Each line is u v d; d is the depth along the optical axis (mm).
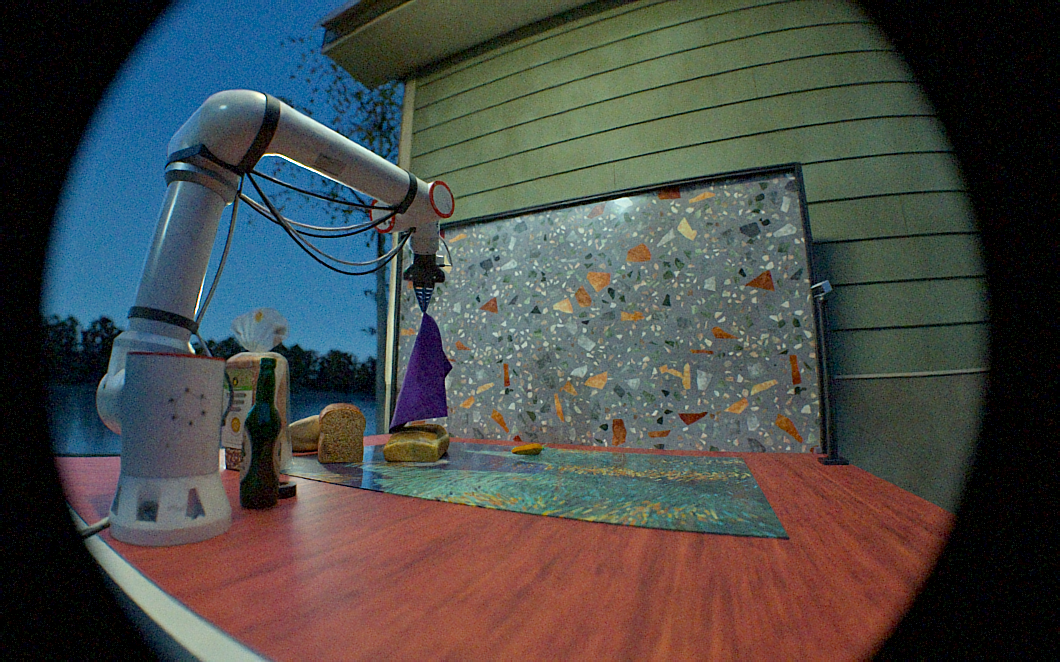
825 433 1125
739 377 1259
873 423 1216
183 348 562
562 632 290
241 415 841
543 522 565
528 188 1901
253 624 275
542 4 1892
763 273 1264
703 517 566
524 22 2005
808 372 1177
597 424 1426
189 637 244
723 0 1588
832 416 965
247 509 570
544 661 254
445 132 2171
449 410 1684
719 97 1559
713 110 1570
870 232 1278
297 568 384
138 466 408
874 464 1198
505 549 463
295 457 1053
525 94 1969
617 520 564
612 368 1429
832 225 1338
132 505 394
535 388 1539
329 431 999
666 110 1650
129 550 364
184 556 378
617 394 1411
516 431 1549
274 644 253
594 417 1434
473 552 452
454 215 2069
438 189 875
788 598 318
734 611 307
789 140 1430
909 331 1199
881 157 1282
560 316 1533
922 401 1153
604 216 1509
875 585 313
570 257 1545
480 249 1718
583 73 1843
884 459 1186
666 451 1279
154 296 540
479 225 1735
